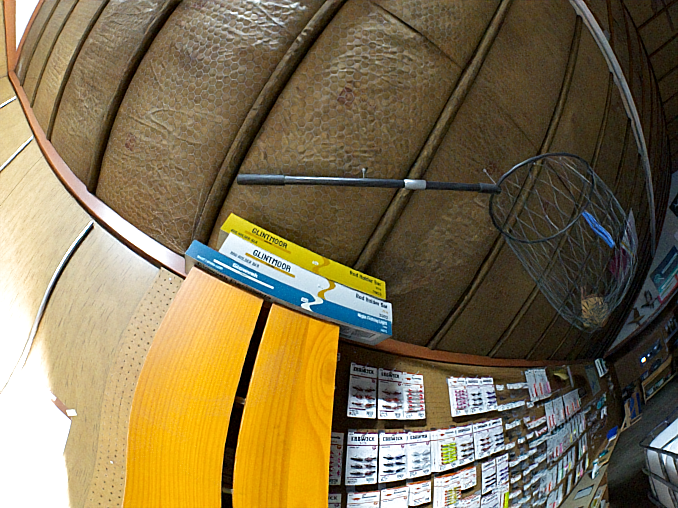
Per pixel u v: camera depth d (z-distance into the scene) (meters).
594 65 1.053
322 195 0.791
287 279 0.600
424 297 0.985
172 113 0.605
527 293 1.223
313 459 0.299
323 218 0.810
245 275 0.530
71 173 0.468
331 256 0.846
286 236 0.788
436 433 0.663
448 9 0.749
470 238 0.980
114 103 0.505
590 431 0.932
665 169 2.291
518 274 1.151
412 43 0.758
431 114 0.835
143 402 0.190
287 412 0.362
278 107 0.705
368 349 0.923
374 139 0.796
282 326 0.510
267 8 0.612
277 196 0.752
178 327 0.355
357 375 0.719
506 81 0.885
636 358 2.661
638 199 1.629
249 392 0.353
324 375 0.473
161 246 0.665
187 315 0.386
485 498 0.367
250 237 0.623
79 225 0.447
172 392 0.253
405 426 0.689
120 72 0.499
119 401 0.220
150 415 0.180
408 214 0.896
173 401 0.240
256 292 0.532
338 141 0.765
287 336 0.499
